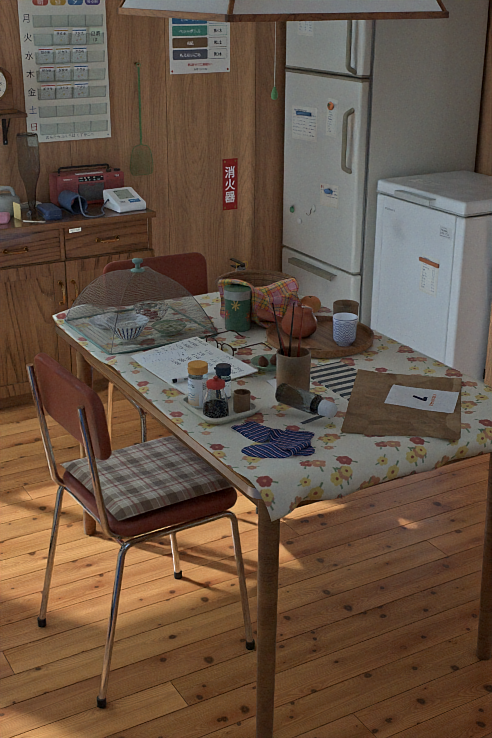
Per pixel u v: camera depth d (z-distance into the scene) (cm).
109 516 234.2
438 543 310.9
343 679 250.3
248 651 260.6
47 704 241.3
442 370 256.4
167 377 248.3
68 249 397.5
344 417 228.8
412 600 282.3
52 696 244.0
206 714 238.2
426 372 255.3
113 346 272.3
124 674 251.8
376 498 337.7
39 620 269.2
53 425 391.9
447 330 401.2
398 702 242.4
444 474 354.3
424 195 398.1
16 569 296.3
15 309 393.6
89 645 262.7
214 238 473.3
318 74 435.3
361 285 446.0
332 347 270.1
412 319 419.6
